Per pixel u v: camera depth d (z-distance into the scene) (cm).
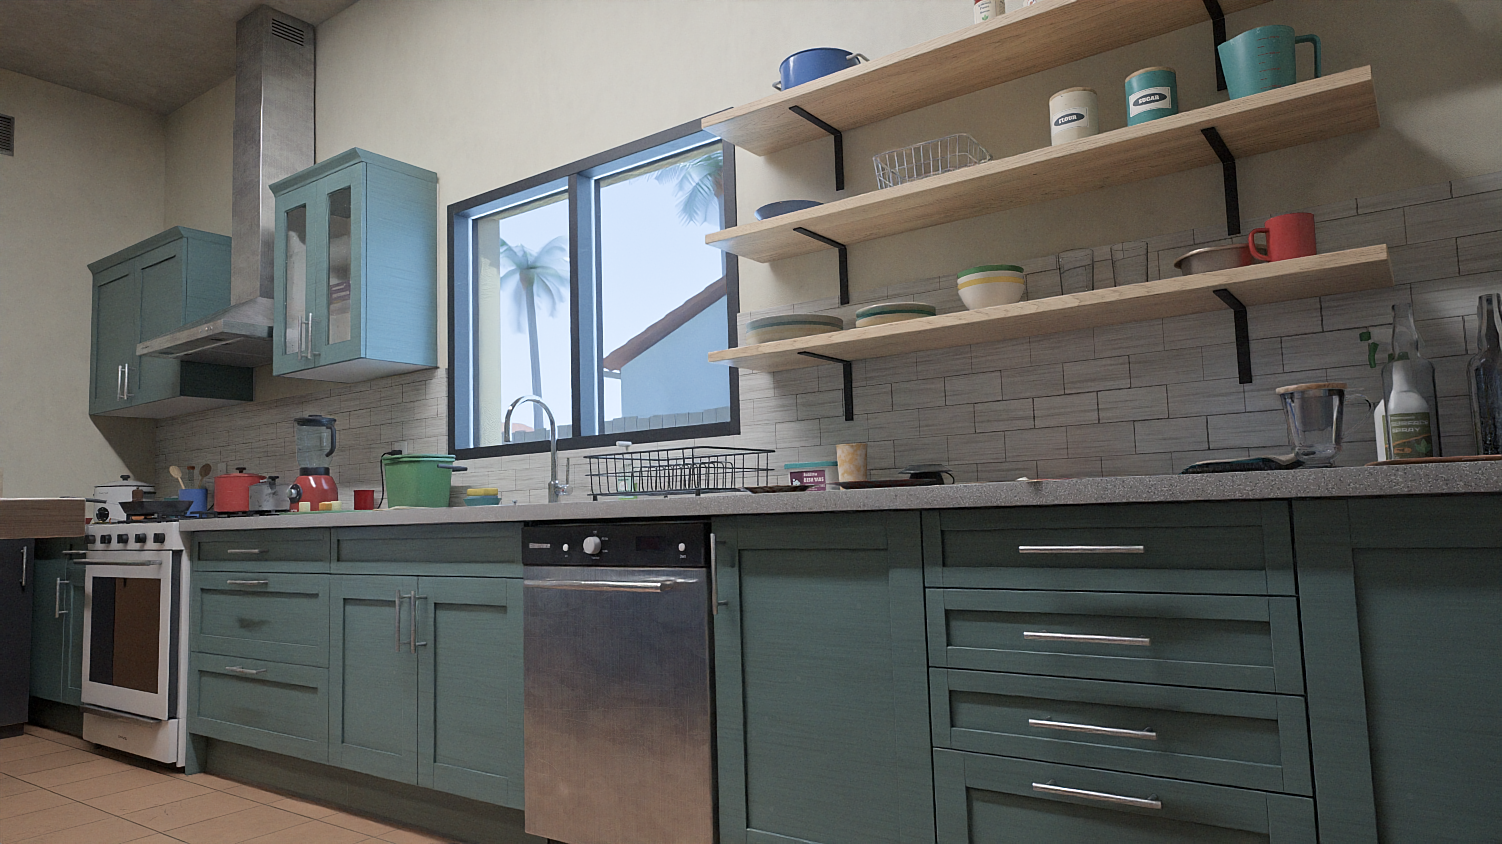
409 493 328.3
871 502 177.3
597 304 328.4
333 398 406.1
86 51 450.5
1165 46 213.5
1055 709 160.0
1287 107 176.2
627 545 216.7
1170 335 208.2
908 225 241.8
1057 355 222.7
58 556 419.3
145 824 284.1
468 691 250.9
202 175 493.1
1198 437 203.8
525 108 343.6
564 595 228.5
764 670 195.4
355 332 341.7
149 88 489.6
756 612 197.3
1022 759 162.2
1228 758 144.3
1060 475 220.8
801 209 244.1
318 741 290.3
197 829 277.5
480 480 345.3
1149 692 150.6
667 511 206.9
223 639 328.5
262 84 409.7
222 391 436.4
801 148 270.8
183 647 343.2
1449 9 183.2
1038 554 163.0
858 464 225.1
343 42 418.9
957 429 236.5
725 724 199.6
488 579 247.4
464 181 362.6
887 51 255.8
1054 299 196.4
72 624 408.2
